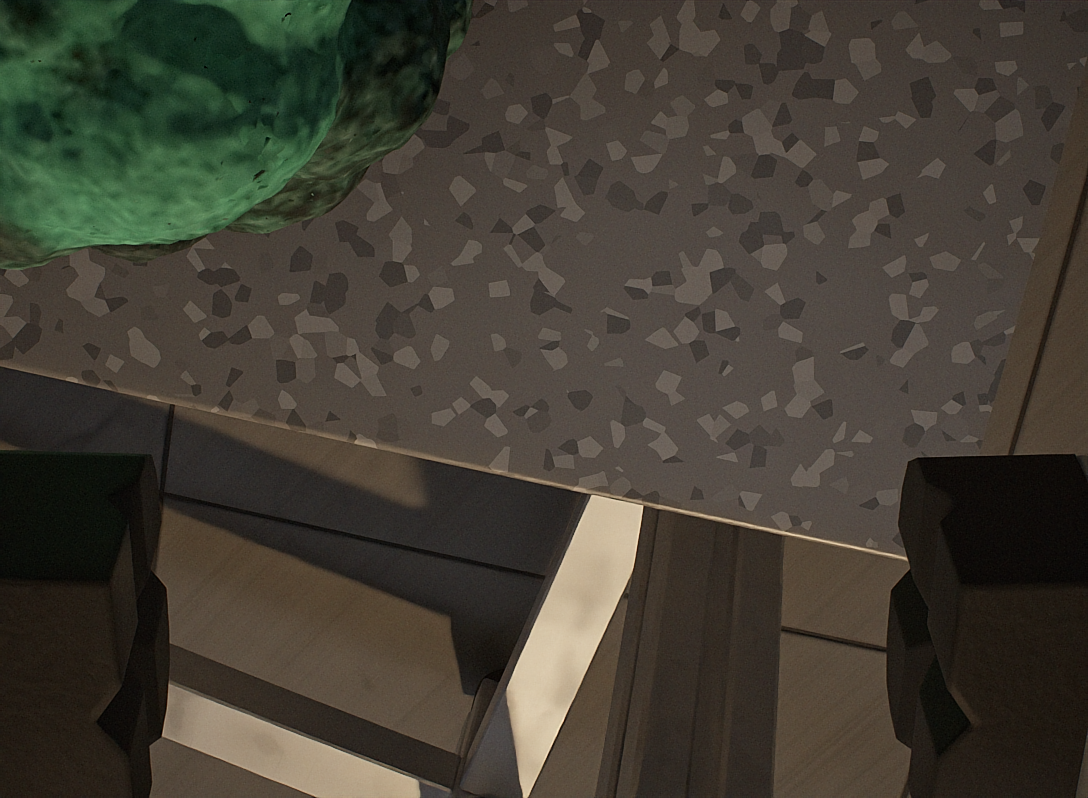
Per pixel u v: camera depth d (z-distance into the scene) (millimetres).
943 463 128
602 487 244
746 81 224
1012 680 119
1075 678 119
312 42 158
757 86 224
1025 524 122
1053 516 123
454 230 234
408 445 244
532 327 237
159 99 154
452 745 1333
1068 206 1161
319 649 1317
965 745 121
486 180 232
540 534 1271
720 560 736
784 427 239
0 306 243
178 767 1363
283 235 236
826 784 1315
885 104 224
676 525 731
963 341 233
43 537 119
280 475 1275
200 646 1326
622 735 656
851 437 238
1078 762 122
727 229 231
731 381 237
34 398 1274
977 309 231
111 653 118
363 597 1300
